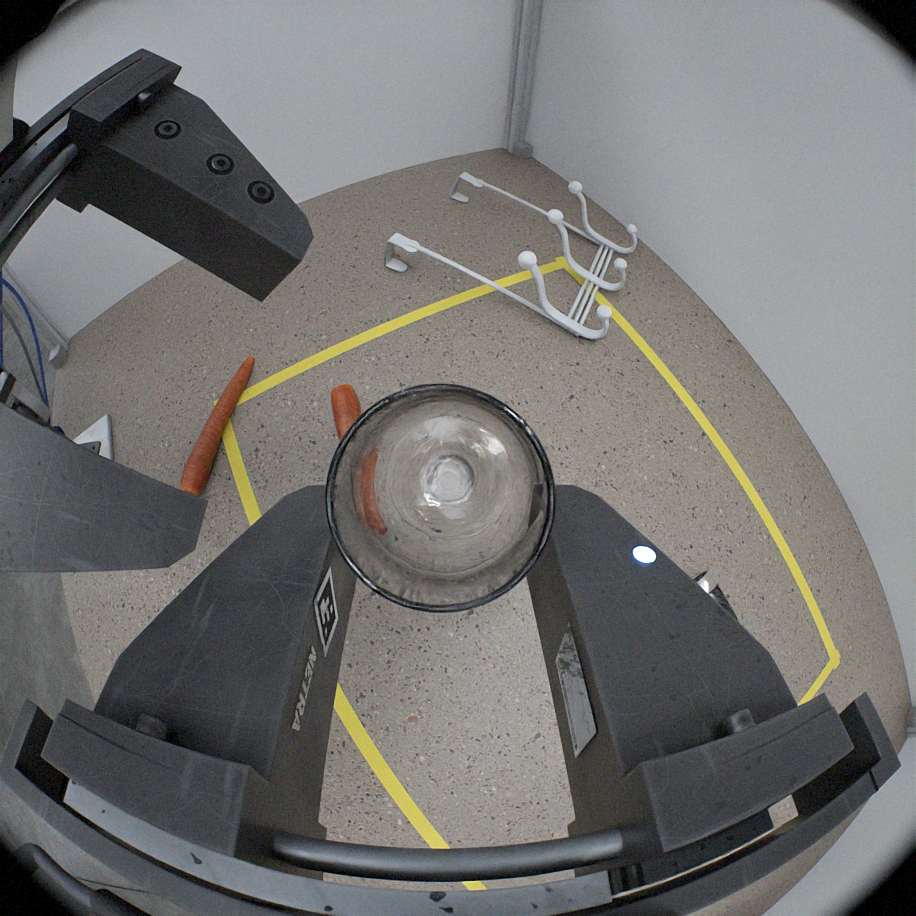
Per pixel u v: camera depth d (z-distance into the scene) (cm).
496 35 42.6
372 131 52.7
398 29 36.6
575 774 5.5
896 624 31.1
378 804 27.3
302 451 40.5
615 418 42.9
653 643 5.8
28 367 147.5
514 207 57.5
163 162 6.3
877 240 21.5
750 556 36.9
